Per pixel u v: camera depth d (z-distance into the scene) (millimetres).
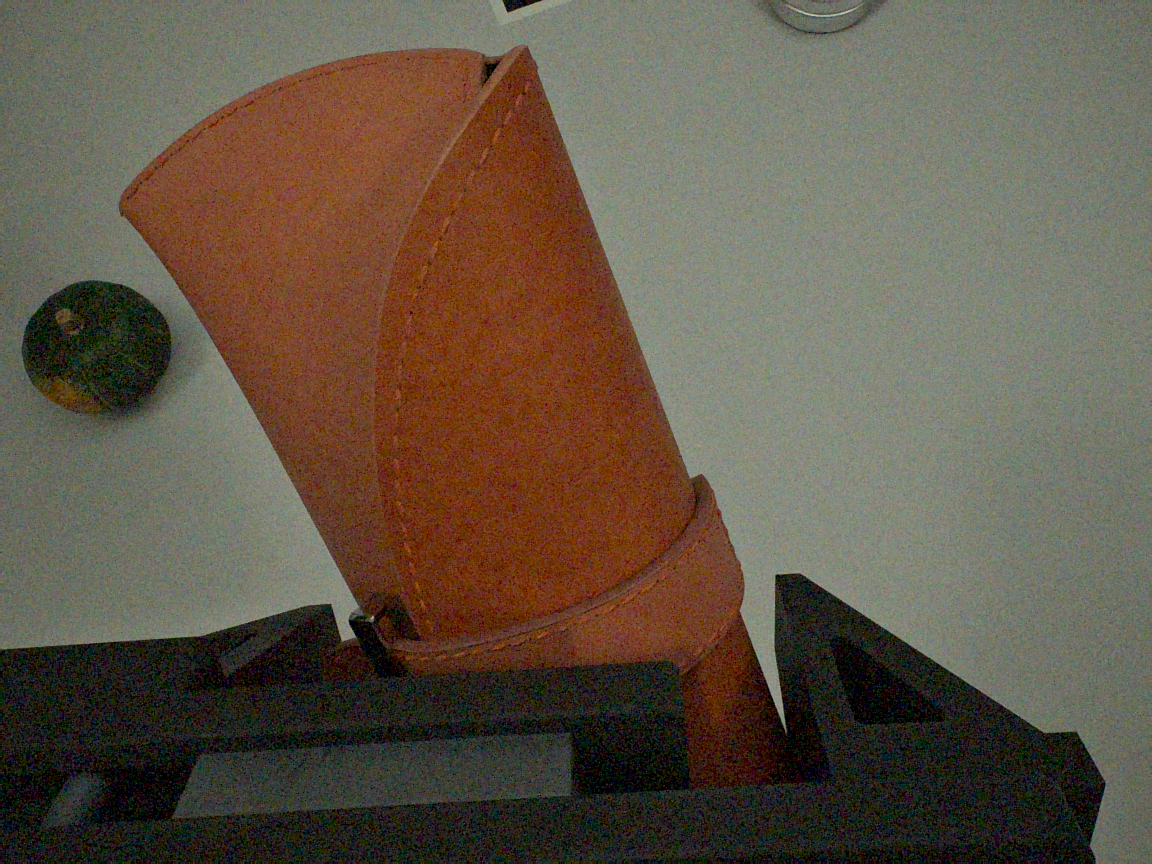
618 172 556
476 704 102
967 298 514
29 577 512
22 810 108
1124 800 436
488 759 99
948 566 473
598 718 100
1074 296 510
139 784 110
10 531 521
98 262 568
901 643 141
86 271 566
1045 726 448
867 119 552
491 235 113
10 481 530
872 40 568
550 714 100
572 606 126
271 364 138
